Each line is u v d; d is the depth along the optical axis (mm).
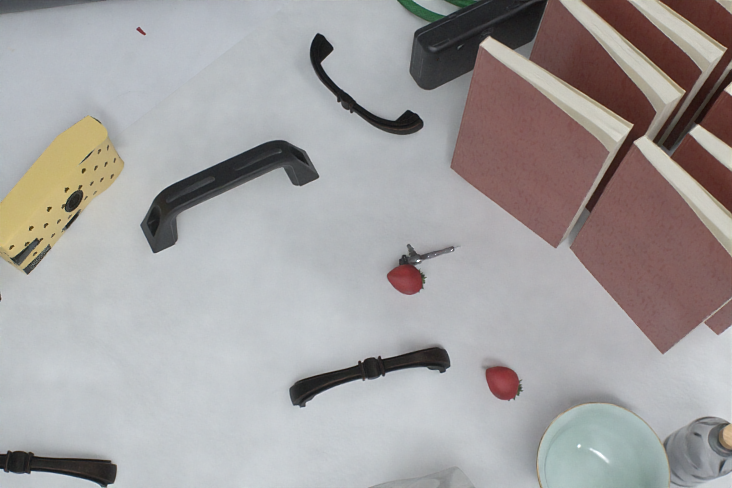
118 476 680
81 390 703
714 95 759
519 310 735
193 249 747
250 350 718
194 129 787
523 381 714
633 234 655
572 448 685
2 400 699
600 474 682
